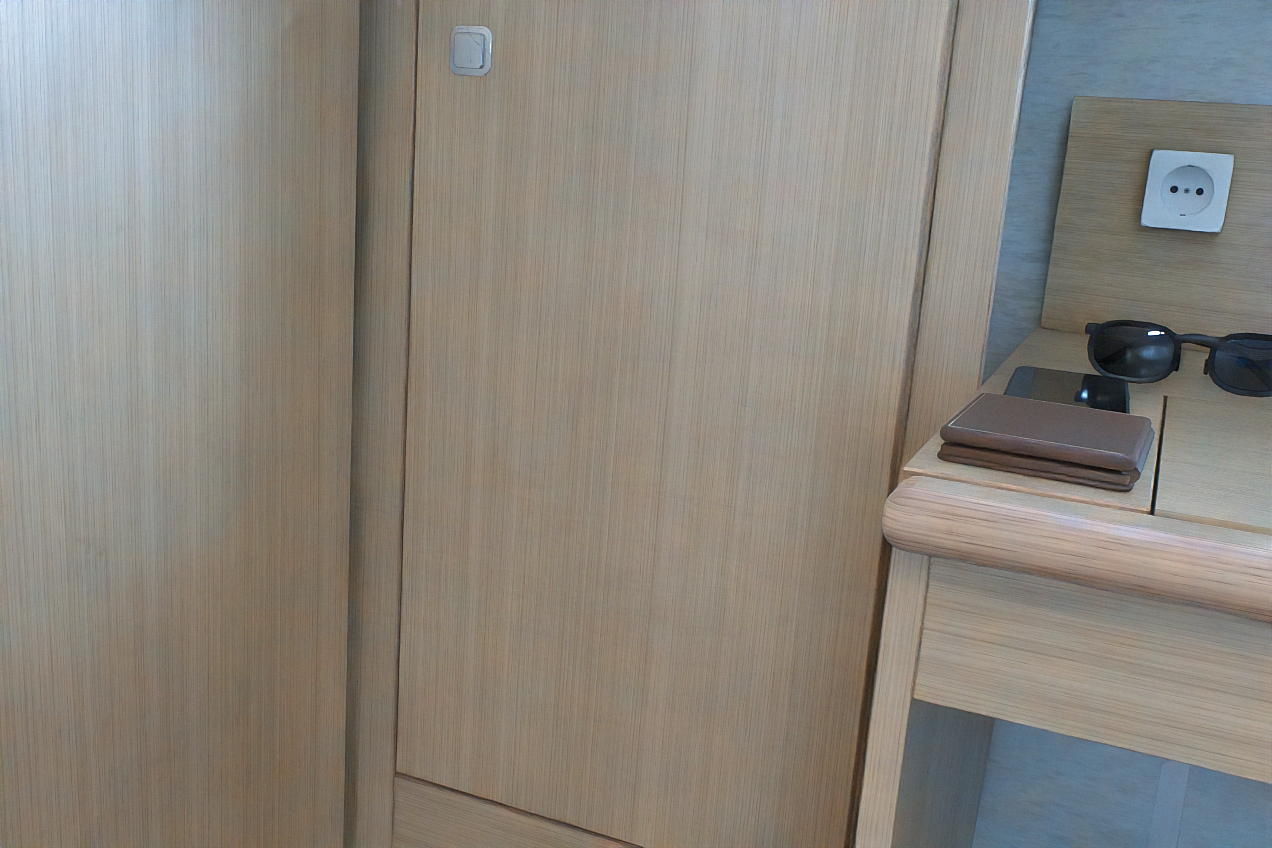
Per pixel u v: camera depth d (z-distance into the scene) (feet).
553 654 3.202
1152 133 3.404
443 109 3.036
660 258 2.887
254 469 2.941
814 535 2.864
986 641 1.912
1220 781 3.319
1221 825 3.299
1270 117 3.239
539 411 3.087
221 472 2.857
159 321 2.639
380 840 3.546
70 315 2.458
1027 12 2.542
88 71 2.397
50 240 2.393
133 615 2.719
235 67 2.688
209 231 2.707
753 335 2.833
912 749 2.080
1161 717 1.830
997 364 3.794
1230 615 1.767
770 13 2.684
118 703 2.727
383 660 3.422
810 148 2.703
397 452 3.276
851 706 2.906
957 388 2.737
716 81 2.758
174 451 2.733
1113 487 1.929
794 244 2.757
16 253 2.339
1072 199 3.549
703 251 2.842
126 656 2.723
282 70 2.798
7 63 2.259
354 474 3.344
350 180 3.037
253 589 3.008
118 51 2.444
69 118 2.381
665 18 2.777
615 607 3.105
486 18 2.947
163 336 2.654
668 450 2.969
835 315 2.750
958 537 1.819
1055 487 1.928
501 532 3.196
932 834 2.569
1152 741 1.841
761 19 2.694
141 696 2.777
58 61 2.342
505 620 3.241
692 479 2.958
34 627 2.516
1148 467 2.097
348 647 3.462
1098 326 2.876
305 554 3.137
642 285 2.917
